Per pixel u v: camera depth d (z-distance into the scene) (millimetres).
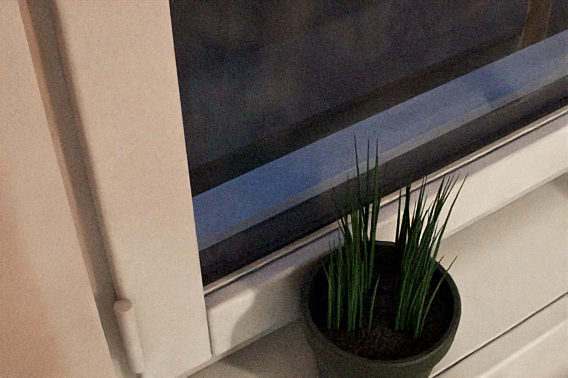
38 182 389
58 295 442
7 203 386
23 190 387
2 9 325
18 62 344
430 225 643
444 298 719
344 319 702
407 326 690
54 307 446
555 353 947
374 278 731
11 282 417
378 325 696
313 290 723
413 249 619
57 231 414
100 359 494
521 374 924
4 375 456
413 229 661
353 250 644
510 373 901
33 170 383
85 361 488
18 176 380
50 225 409
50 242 416
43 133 373
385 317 701
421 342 687
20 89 353
